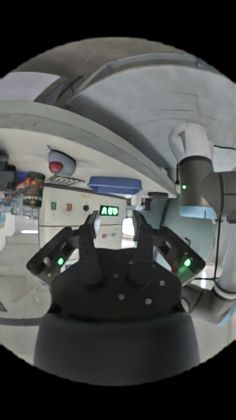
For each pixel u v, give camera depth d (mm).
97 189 372
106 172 233
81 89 89
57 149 123
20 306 796
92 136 125
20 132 59
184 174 168
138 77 50
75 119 101
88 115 149
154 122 155
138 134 210
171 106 96
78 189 431
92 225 104
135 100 104
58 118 84
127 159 181
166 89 61
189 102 68
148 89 72
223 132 83
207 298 85
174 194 417
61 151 131
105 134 142
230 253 85
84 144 120
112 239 589
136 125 177
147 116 142
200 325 562
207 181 125
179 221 657
